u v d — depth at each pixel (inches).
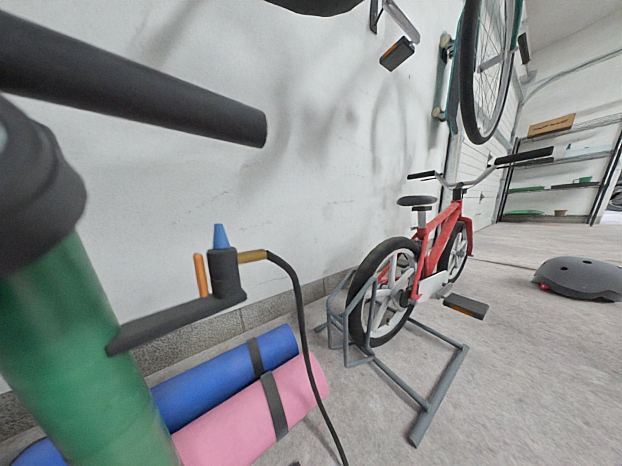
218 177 18.04
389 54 20.27
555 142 96.04
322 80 23.08
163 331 3.70
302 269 27.07
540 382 15.01
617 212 135.36
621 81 78.53
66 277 2.74
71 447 2.96
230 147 18.18
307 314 26.60
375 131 31.23
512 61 29.60
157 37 13.77
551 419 12.49
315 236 27.40
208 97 3.59
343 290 33.62
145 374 17.59
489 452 11.04
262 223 21.80
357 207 32.17
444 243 25.51
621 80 78.49
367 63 27.17
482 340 19.83
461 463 10.64
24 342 2.45
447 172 52.77
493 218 107.58
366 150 30.75
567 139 92.75
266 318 25.00
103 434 3.18
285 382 12.82
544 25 81.33
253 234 21.38
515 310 24.78
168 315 4.01
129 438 3.49
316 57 21.98
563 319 22.45
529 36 86.30
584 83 85.92
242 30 16.94
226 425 10.43
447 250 27.68
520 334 20.39
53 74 2.39
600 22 80.01
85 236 13.46
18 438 13.14
